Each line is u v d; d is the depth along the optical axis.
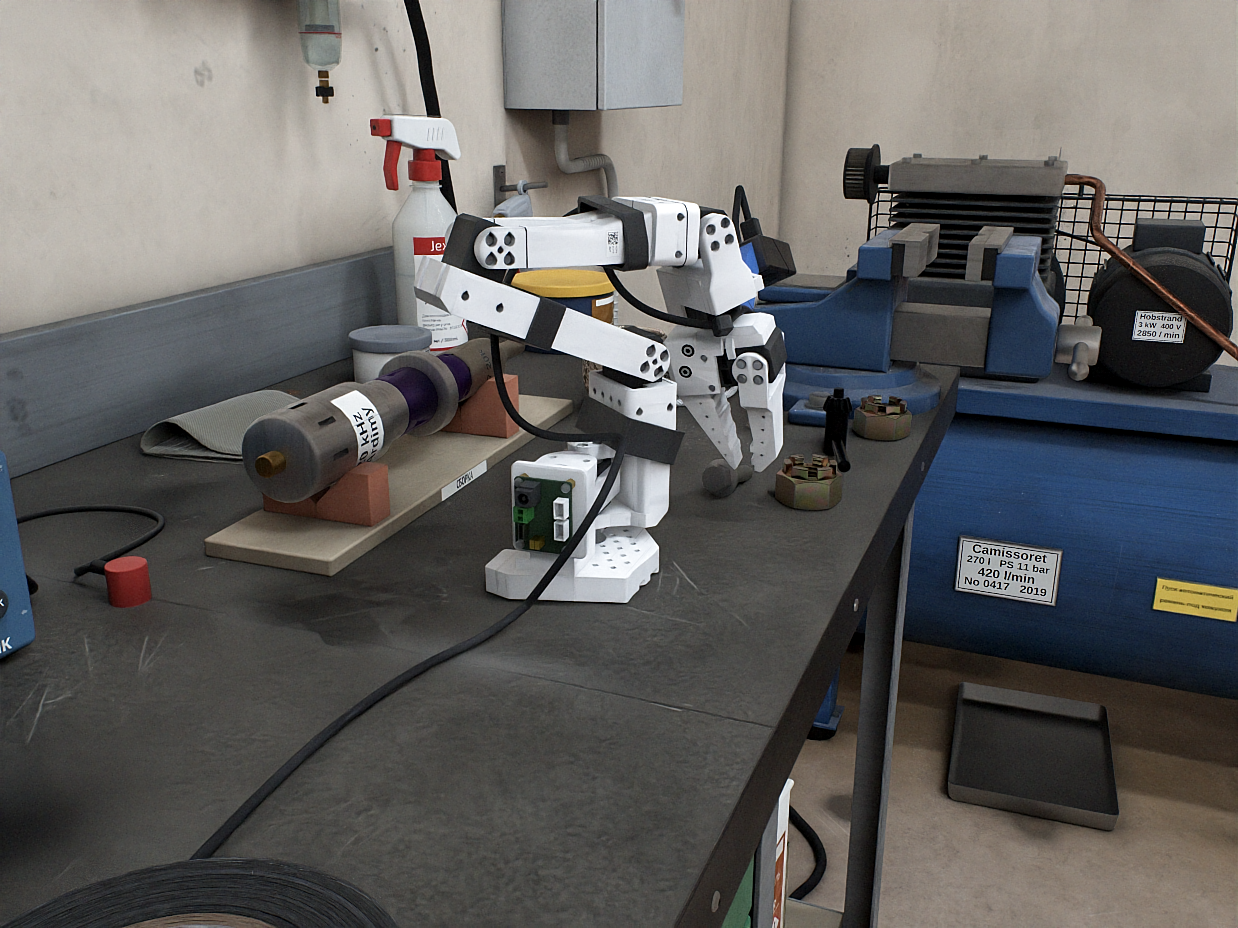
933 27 2.663
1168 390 1.879
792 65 2.802
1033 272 0.956
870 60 2.733
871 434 0.943
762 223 2.770
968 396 1.885
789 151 2.863
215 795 0.477
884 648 1.284
